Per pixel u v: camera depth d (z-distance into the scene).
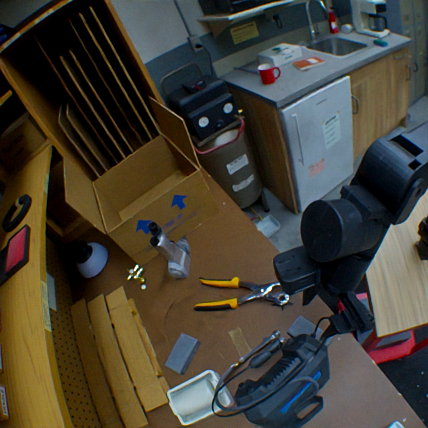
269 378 0.434
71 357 0.644
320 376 0.433
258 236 0.792
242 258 0.764
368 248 0.270
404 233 0.628
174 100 1.337
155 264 0.854
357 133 1.697
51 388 0.253
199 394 0.490
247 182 1.675
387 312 0.528
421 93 2.126
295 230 1.811
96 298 0.799
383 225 0.261
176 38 1.346
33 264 0.422
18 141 0.806
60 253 0.991
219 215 0.893
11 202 0.655
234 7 1.030
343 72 1.267
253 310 0.656
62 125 0.861
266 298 0.647
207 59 1.511
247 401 0.393
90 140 1.039
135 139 1.385
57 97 1.199
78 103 0.889
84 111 0.939
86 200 0.766
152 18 1.208
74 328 0.749
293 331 0.564
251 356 0.582
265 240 0.775
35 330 0.323
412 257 0.579
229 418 0.495
